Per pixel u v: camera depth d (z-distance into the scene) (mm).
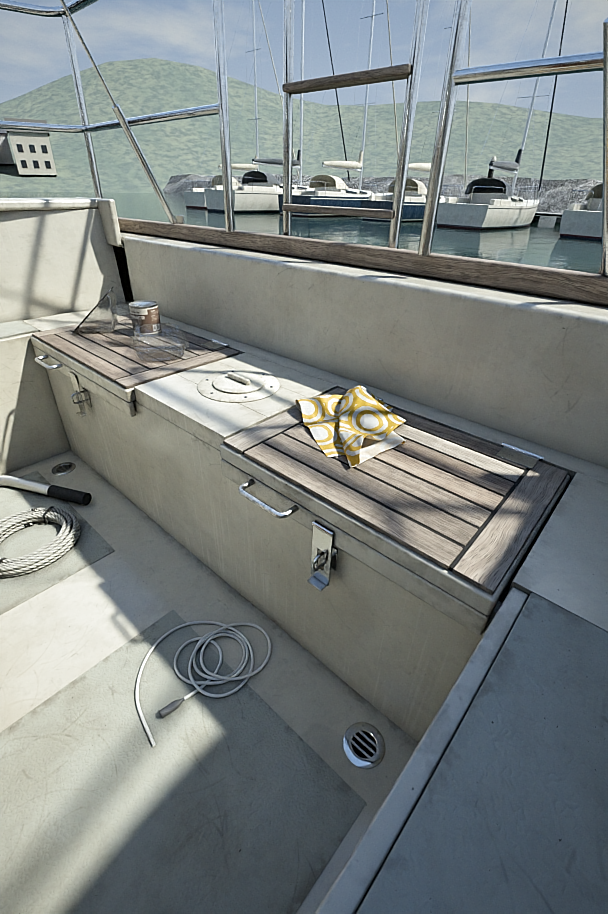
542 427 744
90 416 1196
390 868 275
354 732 723
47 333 1236
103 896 543
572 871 274
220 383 927
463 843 286
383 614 642
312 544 658
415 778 324
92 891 546
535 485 648
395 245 960
